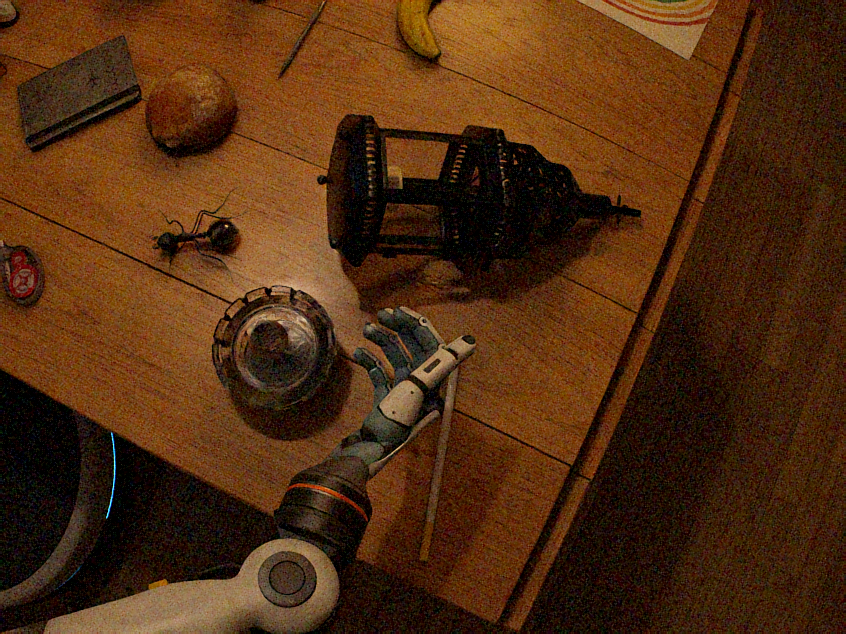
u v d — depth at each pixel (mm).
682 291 1547
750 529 1494
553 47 812
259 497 760
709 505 1500
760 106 1597
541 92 805
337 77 808
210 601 478
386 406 562
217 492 1509
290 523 515
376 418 559
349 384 771
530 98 804
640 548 1492
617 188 792
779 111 1596
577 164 795
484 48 811
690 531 1495
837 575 1480
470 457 762
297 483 542
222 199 793
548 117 801
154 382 772
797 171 1579
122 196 795
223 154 799
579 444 763
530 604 775
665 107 803
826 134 1591
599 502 1502
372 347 775
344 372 772
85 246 789
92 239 793
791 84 1605
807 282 1549
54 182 798
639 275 781
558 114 802
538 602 1483
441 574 751
